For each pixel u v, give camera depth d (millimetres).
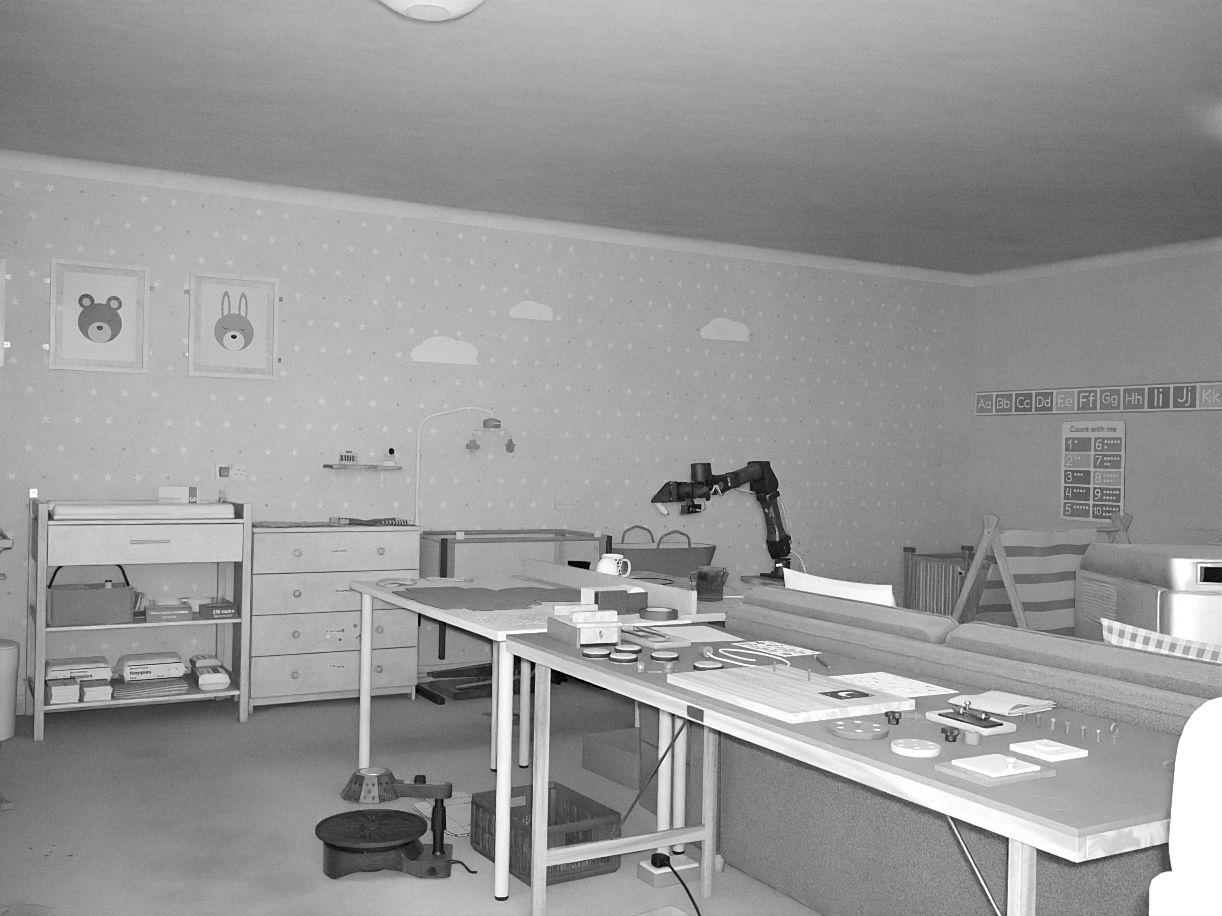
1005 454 7922
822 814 2982
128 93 4334
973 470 8164
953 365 8106
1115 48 3647
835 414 7601
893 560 7859
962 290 8139
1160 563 3273
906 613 2881
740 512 7244
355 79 4113
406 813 3581
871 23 3482
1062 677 2373
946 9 3362
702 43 3681
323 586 5564
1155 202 5765
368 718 4275
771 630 3179
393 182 5685
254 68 4017
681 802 3626
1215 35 3519
